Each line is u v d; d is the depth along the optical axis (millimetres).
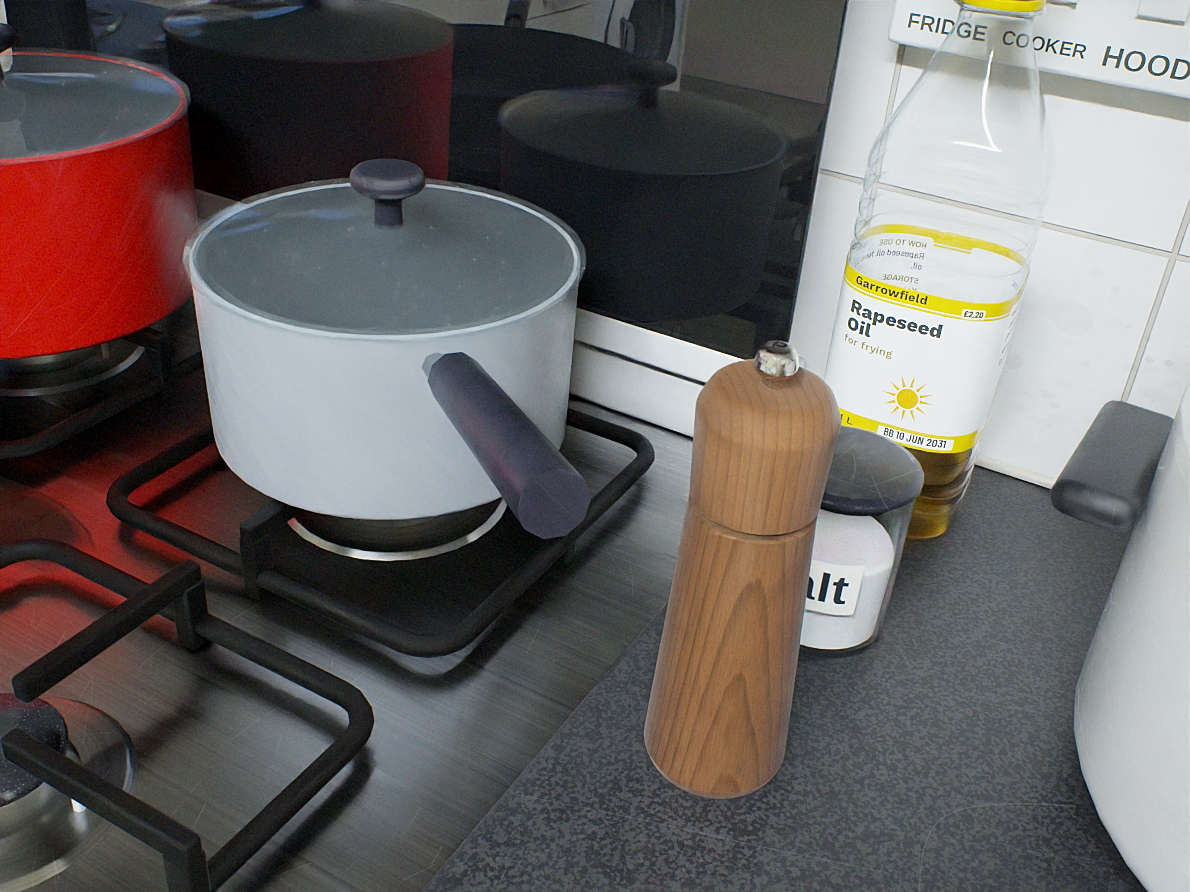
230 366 529
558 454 388
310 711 506
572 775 466
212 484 638
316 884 435
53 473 637
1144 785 402
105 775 465
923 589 579
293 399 518
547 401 567
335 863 443
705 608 420
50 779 420
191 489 633
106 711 498
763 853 441
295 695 513
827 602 512
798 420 380
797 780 472
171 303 699
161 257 680
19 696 455
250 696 511
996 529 625
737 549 404
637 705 500
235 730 494
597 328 691
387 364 503
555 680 531
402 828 458
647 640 535
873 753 486
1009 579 590
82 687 508
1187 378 606
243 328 510
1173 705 386
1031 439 661
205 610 528
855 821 456
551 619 565
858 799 465
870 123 629
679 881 428
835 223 663
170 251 686
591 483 663
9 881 424
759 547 402
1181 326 596
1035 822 462
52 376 713
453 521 619
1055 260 613
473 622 535
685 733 448
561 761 472
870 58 614
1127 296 603
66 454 653
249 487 638
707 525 407
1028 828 459
